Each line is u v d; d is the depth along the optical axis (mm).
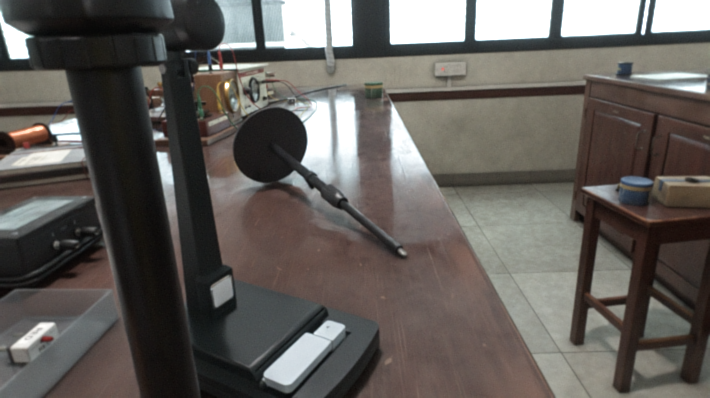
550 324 1874
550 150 3517
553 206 3111
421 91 3361
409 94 3372
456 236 611
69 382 375
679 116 1897
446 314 443
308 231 646
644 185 1383
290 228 659
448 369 370
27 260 507
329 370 344
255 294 431
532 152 3522
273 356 351
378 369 374
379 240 608
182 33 310
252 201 776
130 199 91
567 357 1684
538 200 3231
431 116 3435
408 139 1187
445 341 404
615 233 2378
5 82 3361
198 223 378
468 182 3588
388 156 1028
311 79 3350
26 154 1012
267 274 532
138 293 97
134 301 98
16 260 502
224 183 881
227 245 612
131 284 96
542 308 1983
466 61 3309
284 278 522
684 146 1853
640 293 1393
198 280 388
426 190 795
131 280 96
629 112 2218
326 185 684
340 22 4309
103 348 415
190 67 354
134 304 98
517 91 3365
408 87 3368
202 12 313
